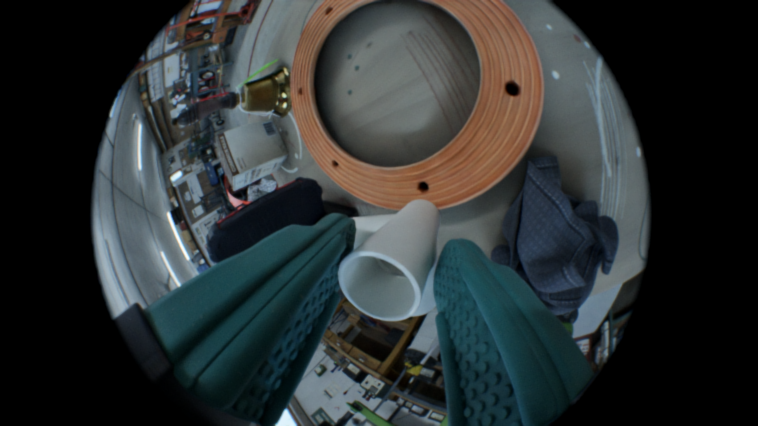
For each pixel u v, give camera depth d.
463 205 0.140
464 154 0.102
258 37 0.917
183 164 5.110
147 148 2.140
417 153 0.142
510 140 0.077
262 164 0.232
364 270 0.068
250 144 0.214
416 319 1.591
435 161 0.118
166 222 3.308
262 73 0.199
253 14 0.683
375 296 0.062
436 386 1.072
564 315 0.163
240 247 0.134
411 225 0.066
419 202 0.104
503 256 0.111
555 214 0.058
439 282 0.063
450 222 0.157
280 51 0.152
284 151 0.258
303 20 0.106
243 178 0.228
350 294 0.056
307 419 0.936
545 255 0.067
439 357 1.427
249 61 1.185
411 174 0.134
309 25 0.094
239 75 1.502
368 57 0.112
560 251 0.058
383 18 0.079
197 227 3.839
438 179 0.124
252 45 1.031
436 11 0.056
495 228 0.129
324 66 0.139
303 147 0.233
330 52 0.125
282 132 0.247
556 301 0.063
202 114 0.113
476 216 0.137
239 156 0.201
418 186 0.140
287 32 0.126
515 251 0.094
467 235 0.152
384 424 0.201
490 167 0.094
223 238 0.116
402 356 1.701
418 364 0.878
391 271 0.075
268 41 0.904
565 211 0.053
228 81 1.830
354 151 0.183
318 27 0.092
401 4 0.062
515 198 0.106
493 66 0.057
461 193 0.116
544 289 0.060
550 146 0.069
